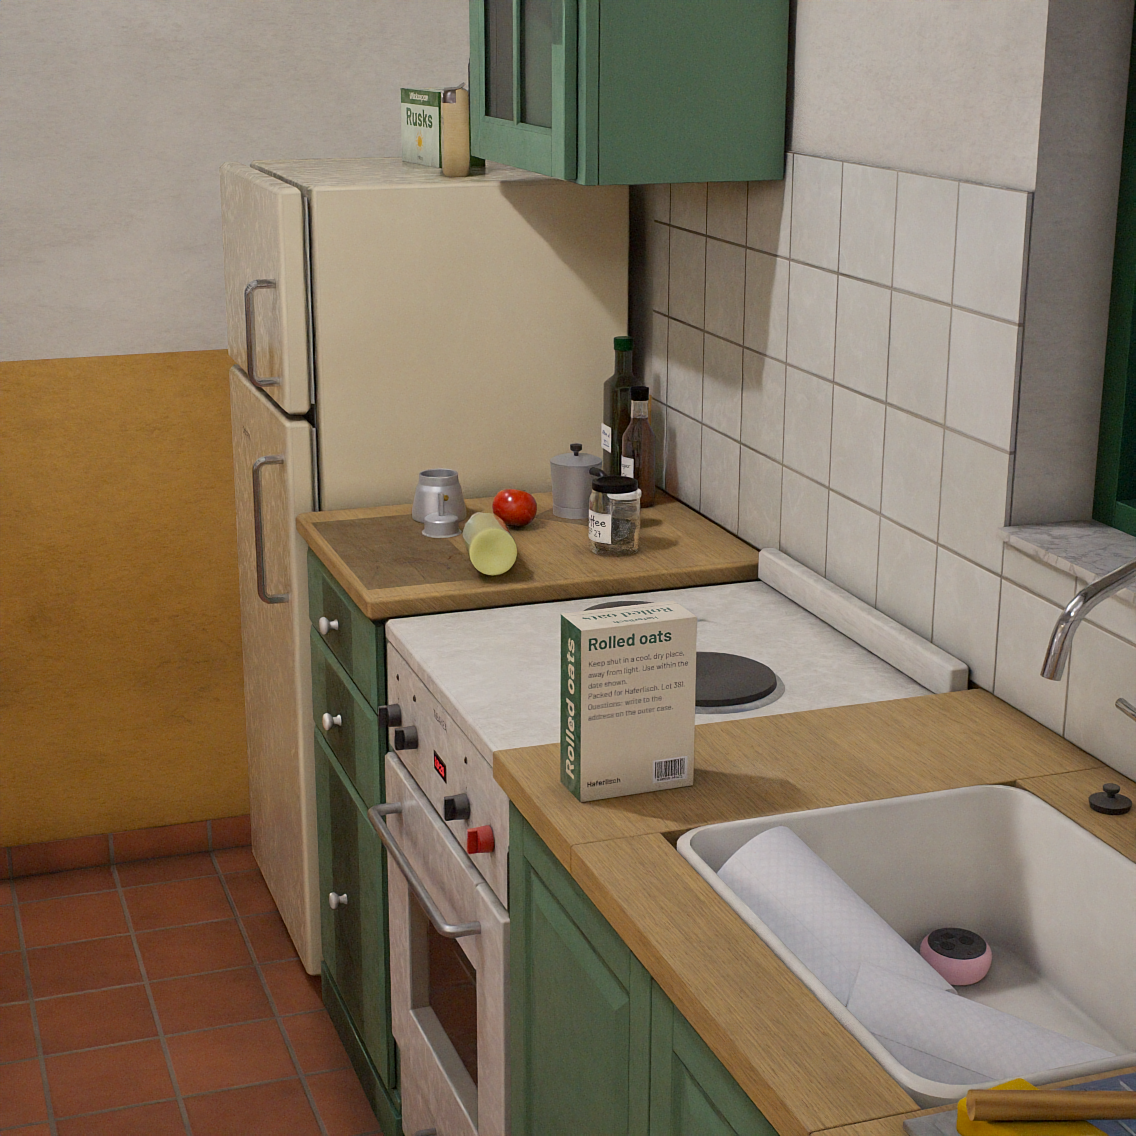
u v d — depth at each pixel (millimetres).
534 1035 2142
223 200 3479
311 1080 3152
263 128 3636
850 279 2565
